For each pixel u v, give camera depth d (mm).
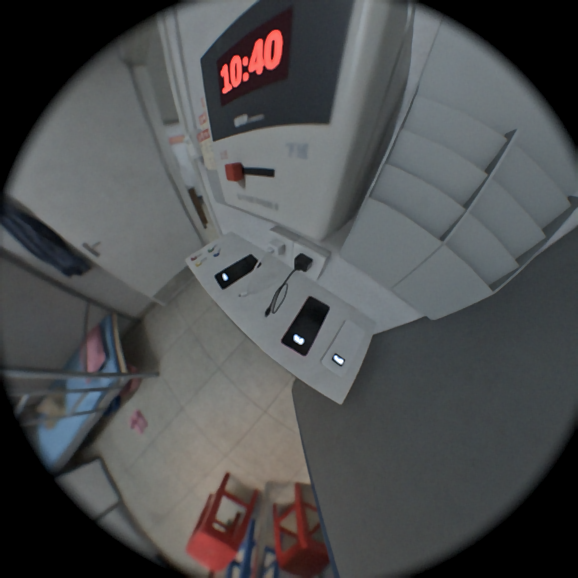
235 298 308
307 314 299
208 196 390
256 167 84
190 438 451
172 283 1077
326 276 322
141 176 358
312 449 169
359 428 142
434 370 107
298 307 317
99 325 388
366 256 153
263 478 373
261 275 361
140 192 416
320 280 351
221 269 357
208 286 317
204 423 567
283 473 419
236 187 118
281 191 93
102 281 429
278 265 391
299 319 289
